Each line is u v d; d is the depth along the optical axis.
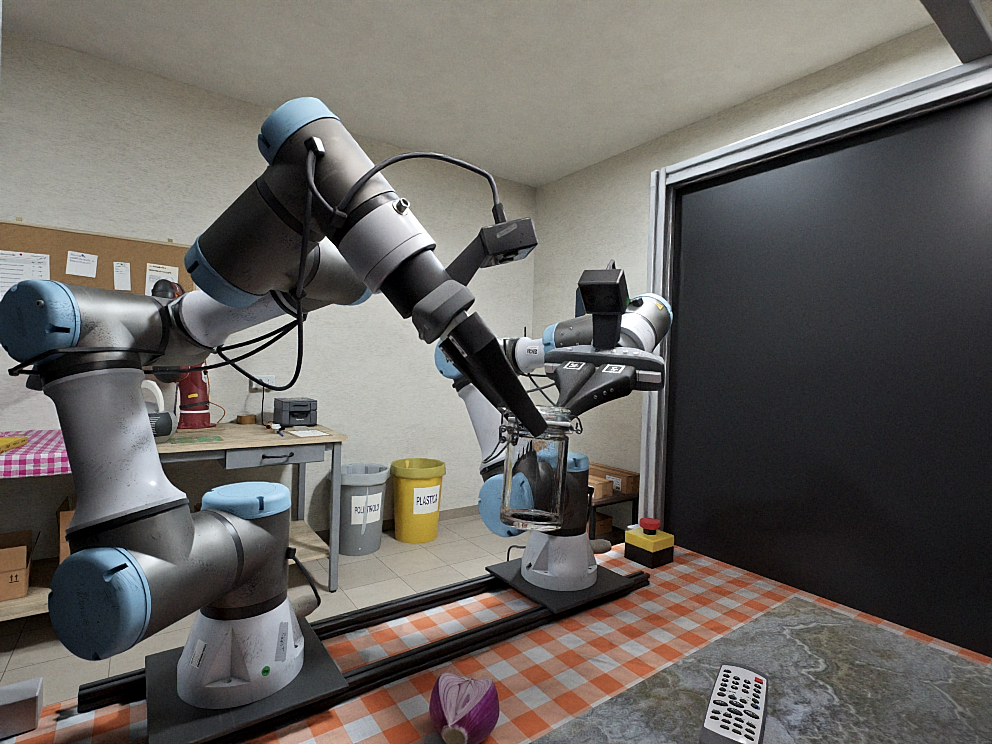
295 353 3.238
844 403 0.828
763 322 0.937
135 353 0.472
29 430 2.477
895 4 2.070
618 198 3.602
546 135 3.355
